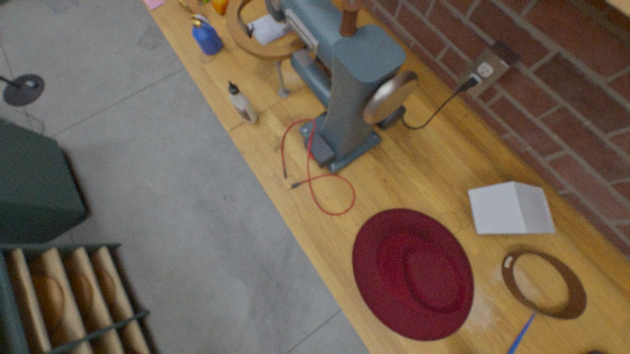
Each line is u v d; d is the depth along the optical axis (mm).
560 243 631
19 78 1873
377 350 562
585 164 516
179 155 1687
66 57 1960
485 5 504
